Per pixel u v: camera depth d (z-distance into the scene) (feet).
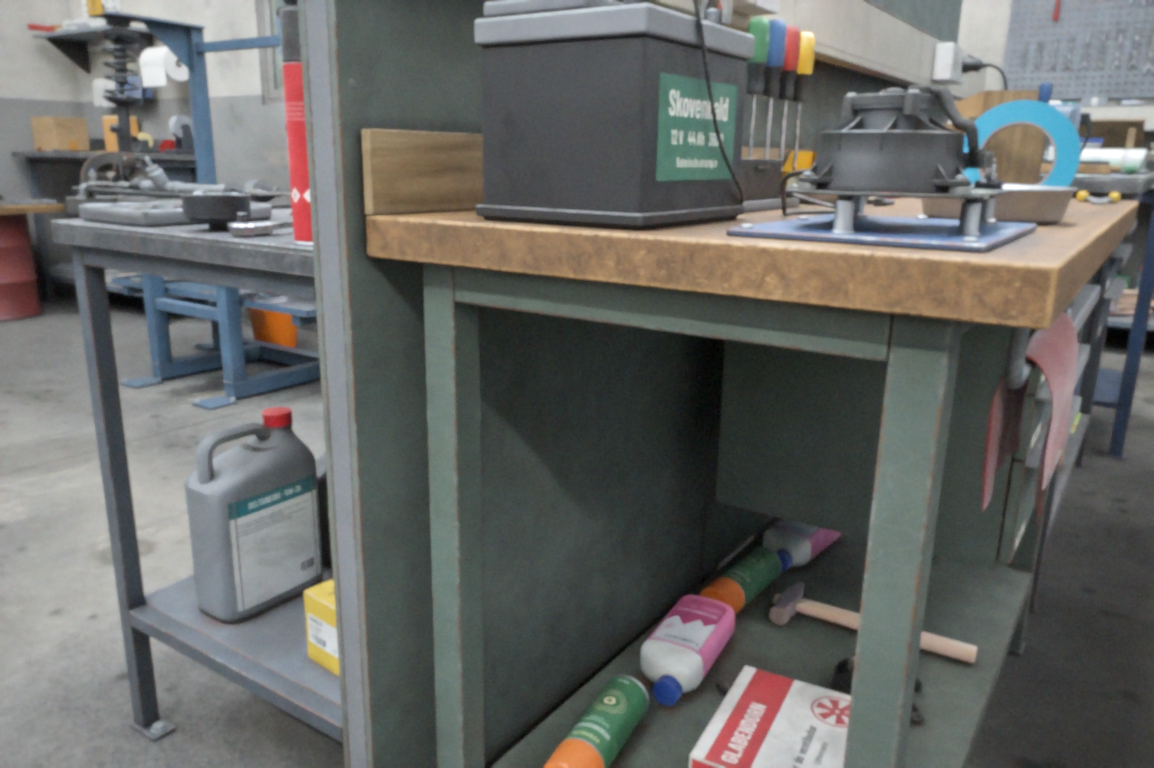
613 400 4.264
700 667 4.046
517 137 2.470
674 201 2.449
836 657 4.399
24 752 4.454
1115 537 7.248
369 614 3.071
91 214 3.879
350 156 2.680
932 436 1.987
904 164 2.042
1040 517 5.255
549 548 3.991
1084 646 5.598
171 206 4.312
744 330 2.196
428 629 3.357
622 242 2.231
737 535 5.973
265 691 3.843
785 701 3.436
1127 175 5.428
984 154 2.192
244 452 4.373
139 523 7.205
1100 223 2.931
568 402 3.929
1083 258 2.164
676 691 3.879
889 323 1.991
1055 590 6.328
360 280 2.792
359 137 2.697
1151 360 13.889
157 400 10.751
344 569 3.068
